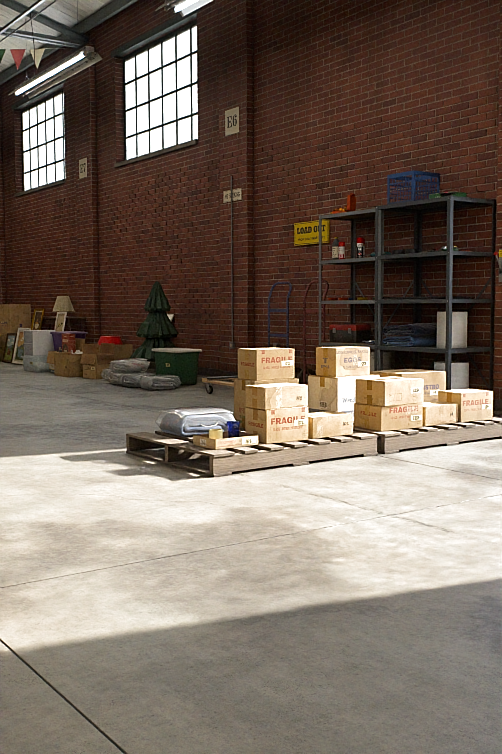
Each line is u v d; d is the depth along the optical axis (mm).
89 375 11557
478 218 7837
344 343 8703
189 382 10540
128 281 13441
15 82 16869
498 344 7599
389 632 2535
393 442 5613
